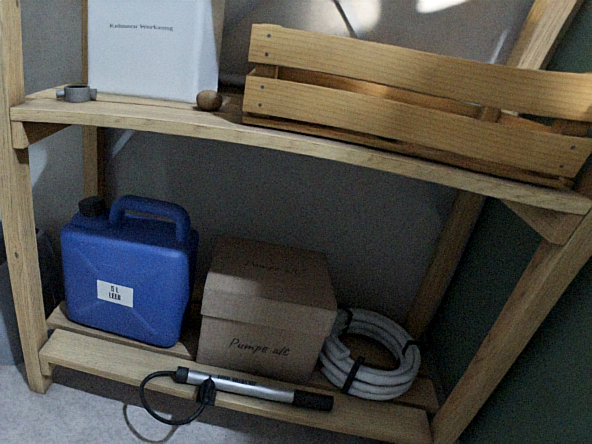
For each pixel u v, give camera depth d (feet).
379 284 2.898
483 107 1.770
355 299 3.023
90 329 2.782
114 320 2.652
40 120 1.749
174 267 2.300
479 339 2.164
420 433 2.111
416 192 2.476
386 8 1.984
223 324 2.354
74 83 2.402
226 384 2.327
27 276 2.273
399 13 1.975
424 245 2.637
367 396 2.292
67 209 3.357
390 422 2.185
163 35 1.805
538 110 1.190
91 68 2.032
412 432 2.119
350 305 3.062
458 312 2.491
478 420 1.988
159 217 3.159
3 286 2.770
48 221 3.474
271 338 2.326
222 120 1.646
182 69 1.856
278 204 2.830
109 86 2.048
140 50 1.887
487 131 1.279
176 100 1.948
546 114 1.188
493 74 1.183
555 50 1.823
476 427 1.990
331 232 2.815
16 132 1.819
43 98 1.945
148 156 2.924
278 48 1.376
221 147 2.739
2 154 1.894
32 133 1.895
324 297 2.214
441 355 2.618
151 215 3.169
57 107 1.749
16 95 1.788
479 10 1.845
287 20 2.189
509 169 1.349
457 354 2.395
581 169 1.554
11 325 2.896
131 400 2.805
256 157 2.704
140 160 2.958
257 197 2.850
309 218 2.813
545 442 1.478
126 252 2.349
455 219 2.328
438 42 1.985
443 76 1.240
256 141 1.542
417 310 2.726
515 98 1.196
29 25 2.624
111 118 1.658
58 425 2.600
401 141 1.494
